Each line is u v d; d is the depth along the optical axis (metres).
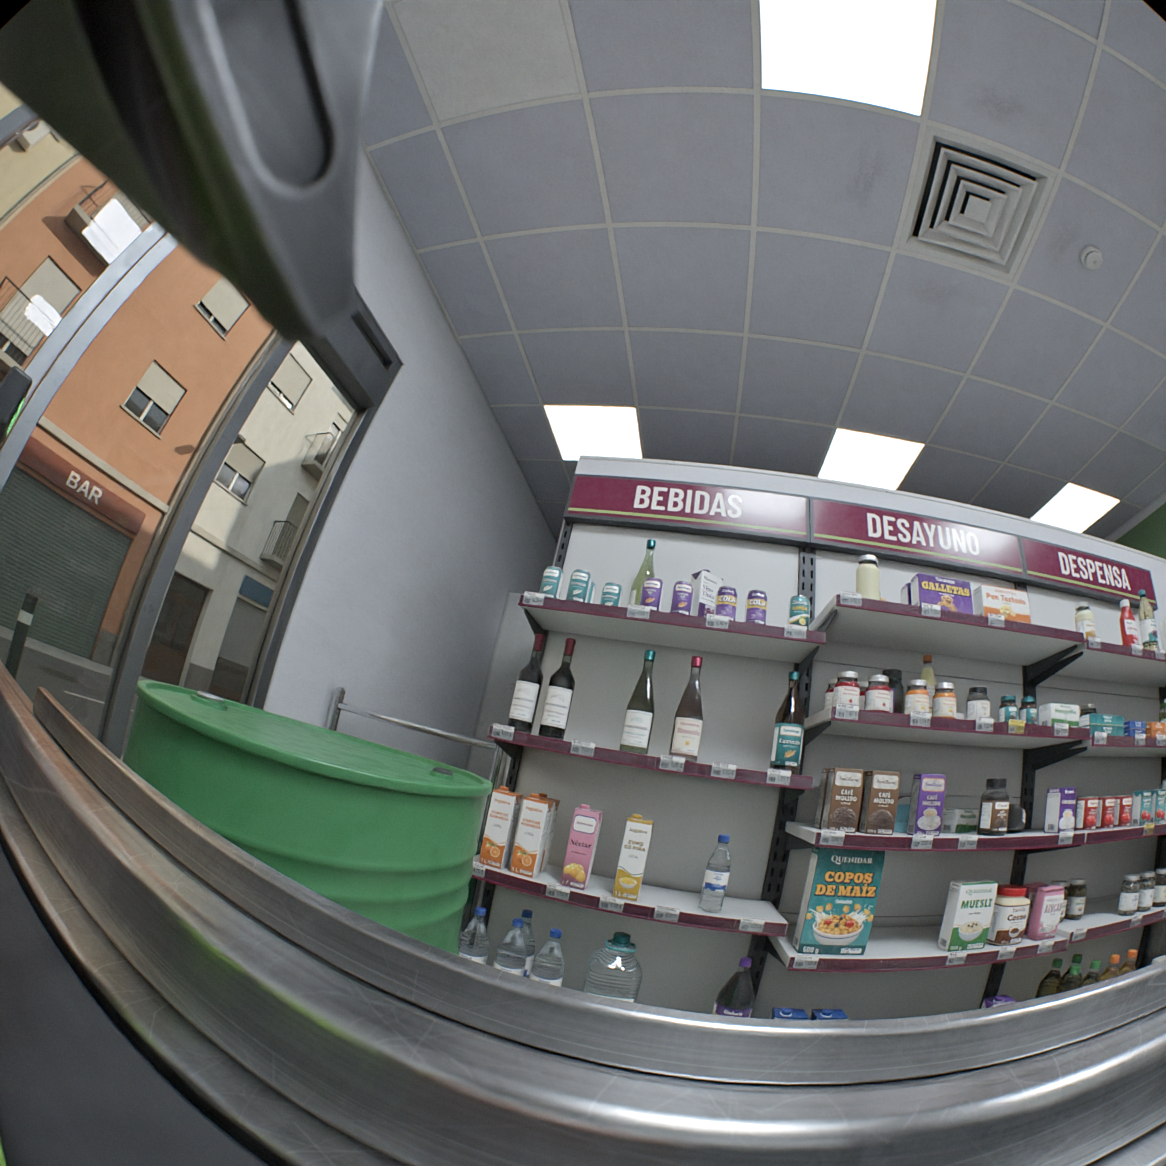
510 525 3.567
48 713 0.193
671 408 2.653
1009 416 1.848
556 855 1.396
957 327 1.531
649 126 1.128
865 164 1.032
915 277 1.400
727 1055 0.095
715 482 1.818
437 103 1.069
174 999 0.061
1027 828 1.091
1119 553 1.353
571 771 1.483
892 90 0.715
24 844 0.078
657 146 1.205
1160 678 0.989
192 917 0.070
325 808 0.424
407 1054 0.056
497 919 1.346
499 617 3.594
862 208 1.211
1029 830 1.031
